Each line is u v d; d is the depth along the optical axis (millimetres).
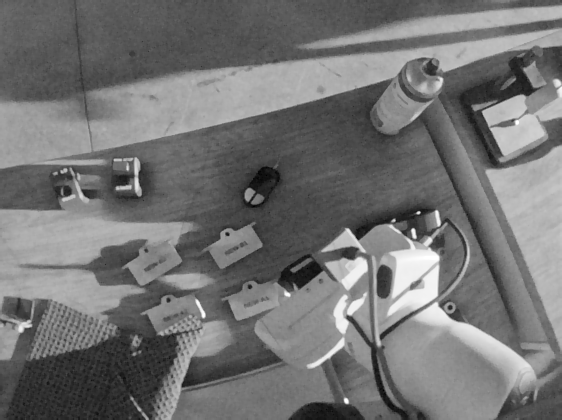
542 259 518
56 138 1406
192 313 495
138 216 581
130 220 576
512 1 2006
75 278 513
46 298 488
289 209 610
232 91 1591
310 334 355
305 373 464
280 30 1768
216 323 502
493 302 530
